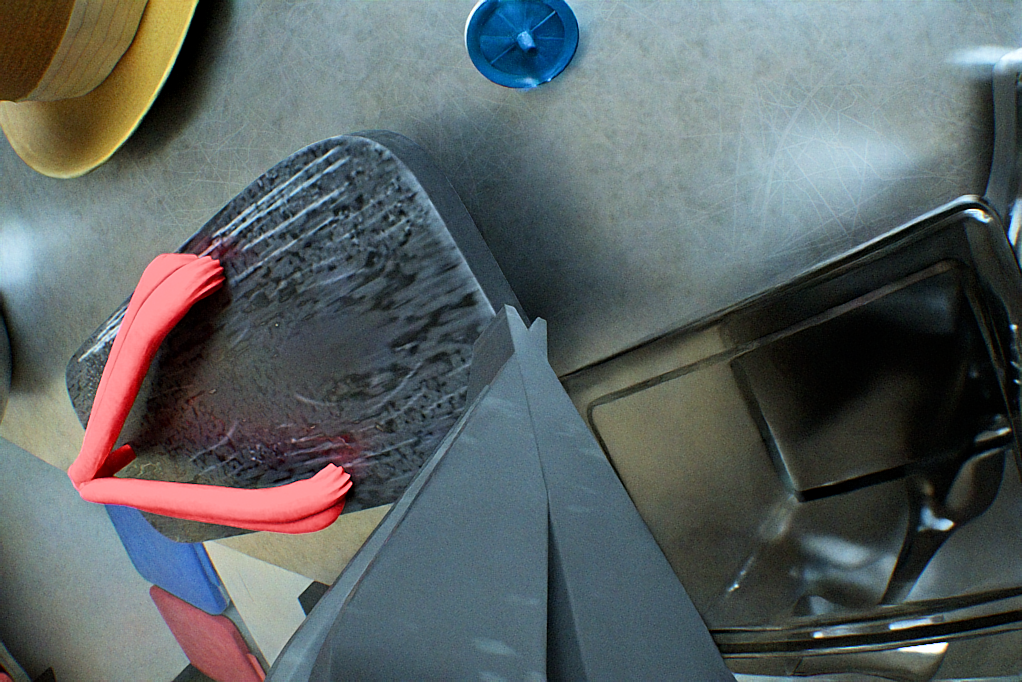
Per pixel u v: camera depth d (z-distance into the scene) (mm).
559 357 226
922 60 140
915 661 173
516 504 63
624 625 56
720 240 188
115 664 1233
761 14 156
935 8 131
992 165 132
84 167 264
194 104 248
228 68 234
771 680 1381
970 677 201
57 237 333
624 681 51
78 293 343
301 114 229
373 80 212
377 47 207
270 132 238
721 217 185
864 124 155
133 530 1186
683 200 188
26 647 994
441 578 52
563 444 73
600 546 63
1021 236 121
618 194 195
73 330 362
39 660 1020
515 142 202
